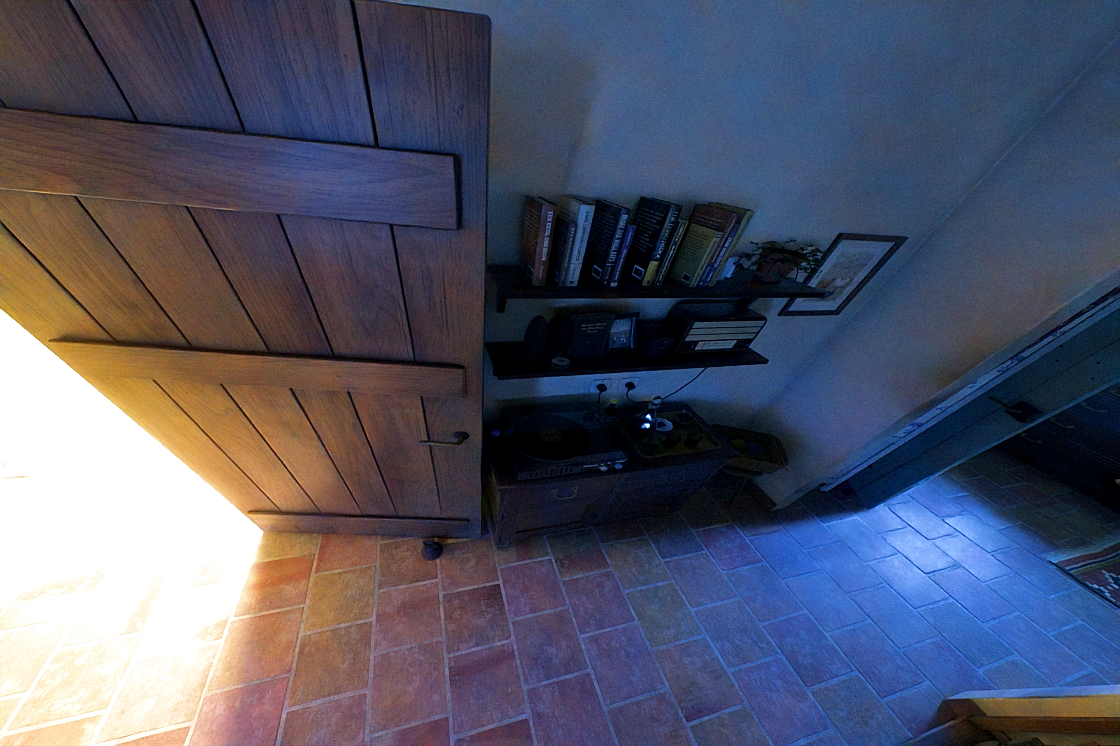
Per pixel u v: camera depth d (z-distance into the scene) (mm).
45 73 486
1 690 1191
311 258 683
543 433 1367
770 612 1627
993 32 848
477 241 657
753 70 801
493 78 715
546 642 1449
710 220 928
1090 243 988
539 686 1330
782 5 727
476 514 1564
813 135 938
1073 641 1643
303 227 639
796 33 767
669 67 763
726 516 2050
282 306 764
